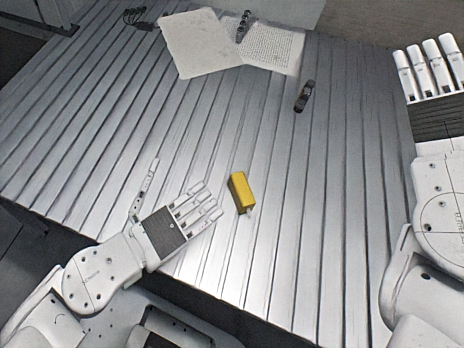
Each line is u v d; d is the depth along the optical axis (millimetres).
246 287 594
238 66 968
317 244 634
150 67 964
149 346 664
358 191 707
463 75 392
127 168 741
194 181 721
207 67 960
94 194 700
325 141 805
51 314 428
